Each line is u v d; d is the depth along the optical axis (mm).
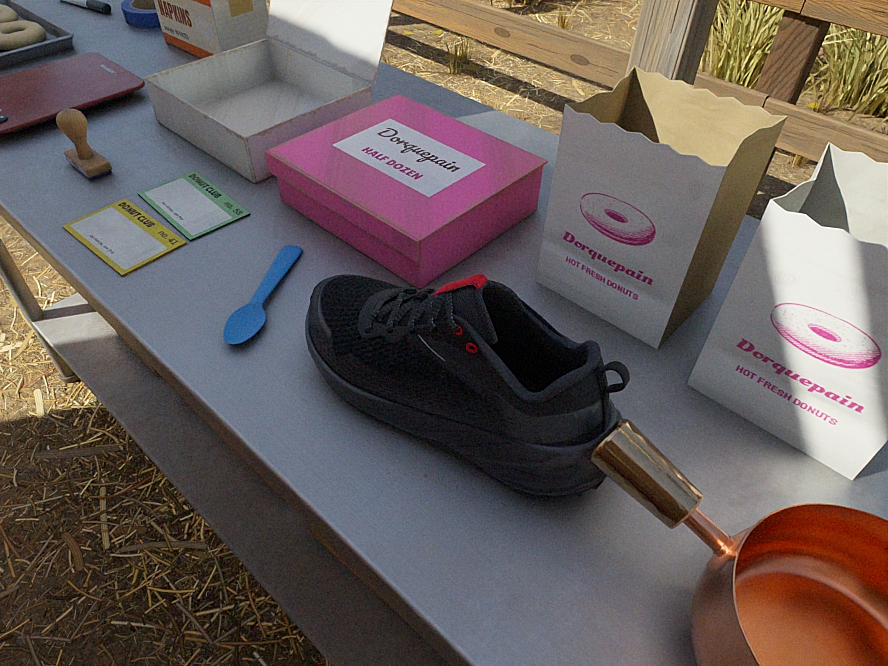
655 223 515
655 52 1030
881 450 510
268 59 957
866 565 412
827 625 403
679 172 478
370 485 478
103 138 842
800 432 499
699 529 386
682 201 488
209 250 676
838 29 2858
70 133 740
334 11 845
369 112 768
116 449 1508
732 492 480
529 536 451
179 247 679
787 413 497
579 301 623
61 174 777
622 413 532
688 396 546
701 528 385
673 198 492
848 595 416
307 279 646
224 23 963
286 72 947
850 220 500
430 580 427
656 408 536
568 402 408
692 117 565
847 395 453
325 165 679
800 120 1886
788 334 459
